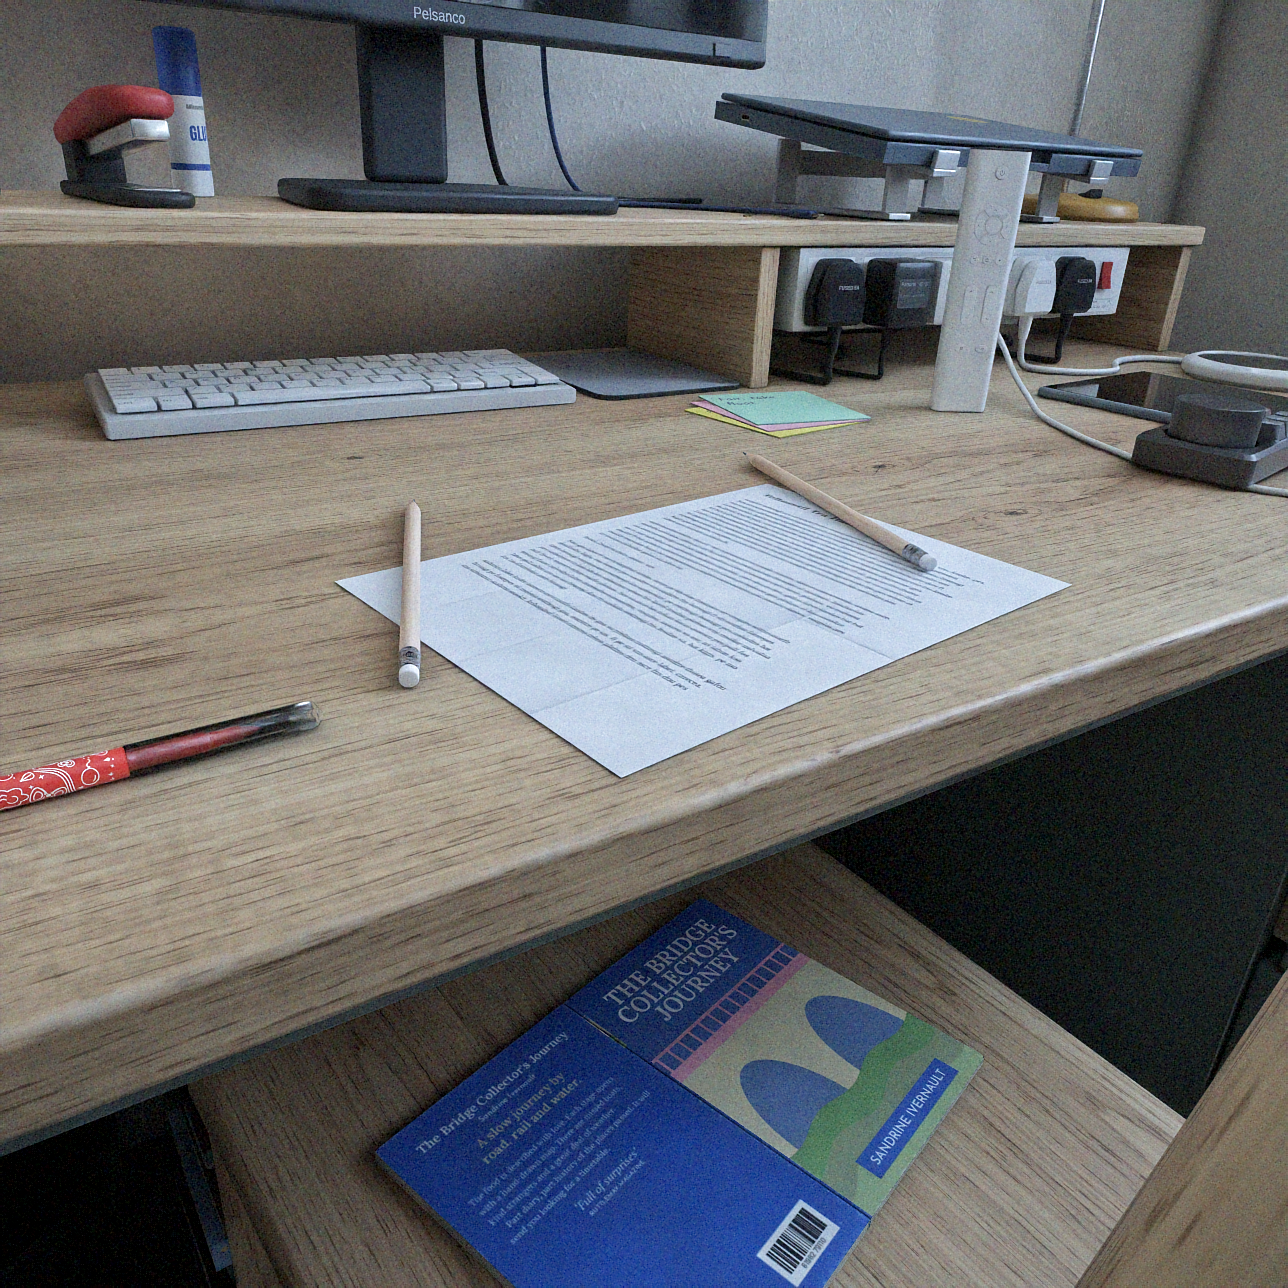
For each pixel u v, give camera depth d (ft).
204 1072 0.914
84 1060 0.679
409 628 1.162
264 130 2.479
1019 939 2.836
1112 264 3.195
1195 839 2.334
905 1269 1.498
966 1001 1.991
